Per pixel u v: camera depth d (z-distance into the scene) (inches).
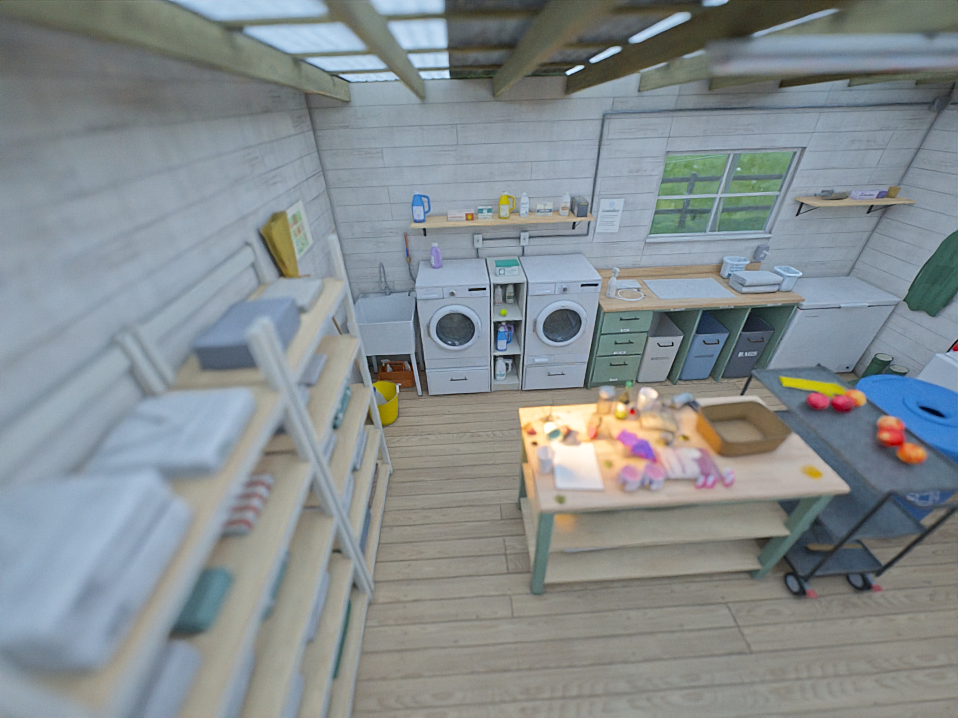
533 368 140.38
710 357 142.94
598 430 81.73
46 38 39.44
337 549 77.93
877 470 69.76
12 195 35.81
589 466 73.73
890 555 92.41
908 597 84.73
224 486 38.20
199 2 45.46
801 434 96.48
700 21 49.98
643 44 65.19
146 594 29.55
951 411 84.73
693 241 139.51
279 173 90.86
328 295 74.25
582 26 35.71
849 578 87.48
